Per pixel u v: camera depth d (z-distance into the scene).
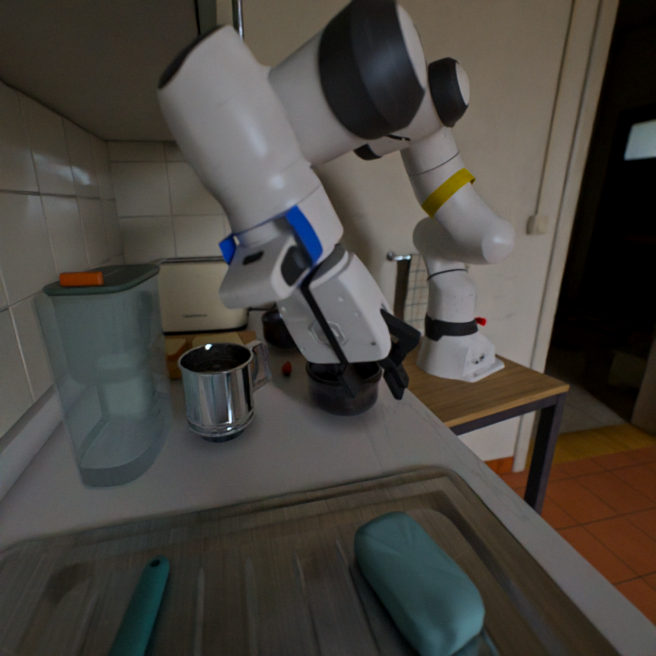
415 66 0.250
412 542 0.309
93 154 0.831
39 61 0.435
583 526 1.338
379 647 0.263
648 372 1.842
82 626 0.279
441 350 0.838
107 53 0.415
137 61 0.438
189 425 0.490
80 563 0.324
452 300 0.800
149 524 0.361
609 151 3.601
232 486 0.413
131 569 0.324
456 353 0.821
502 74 1.120
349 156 1.090
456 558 0.327
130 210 0.998
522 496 1.477
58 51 0.408
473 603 0.263
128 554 0.332
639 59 3.310
